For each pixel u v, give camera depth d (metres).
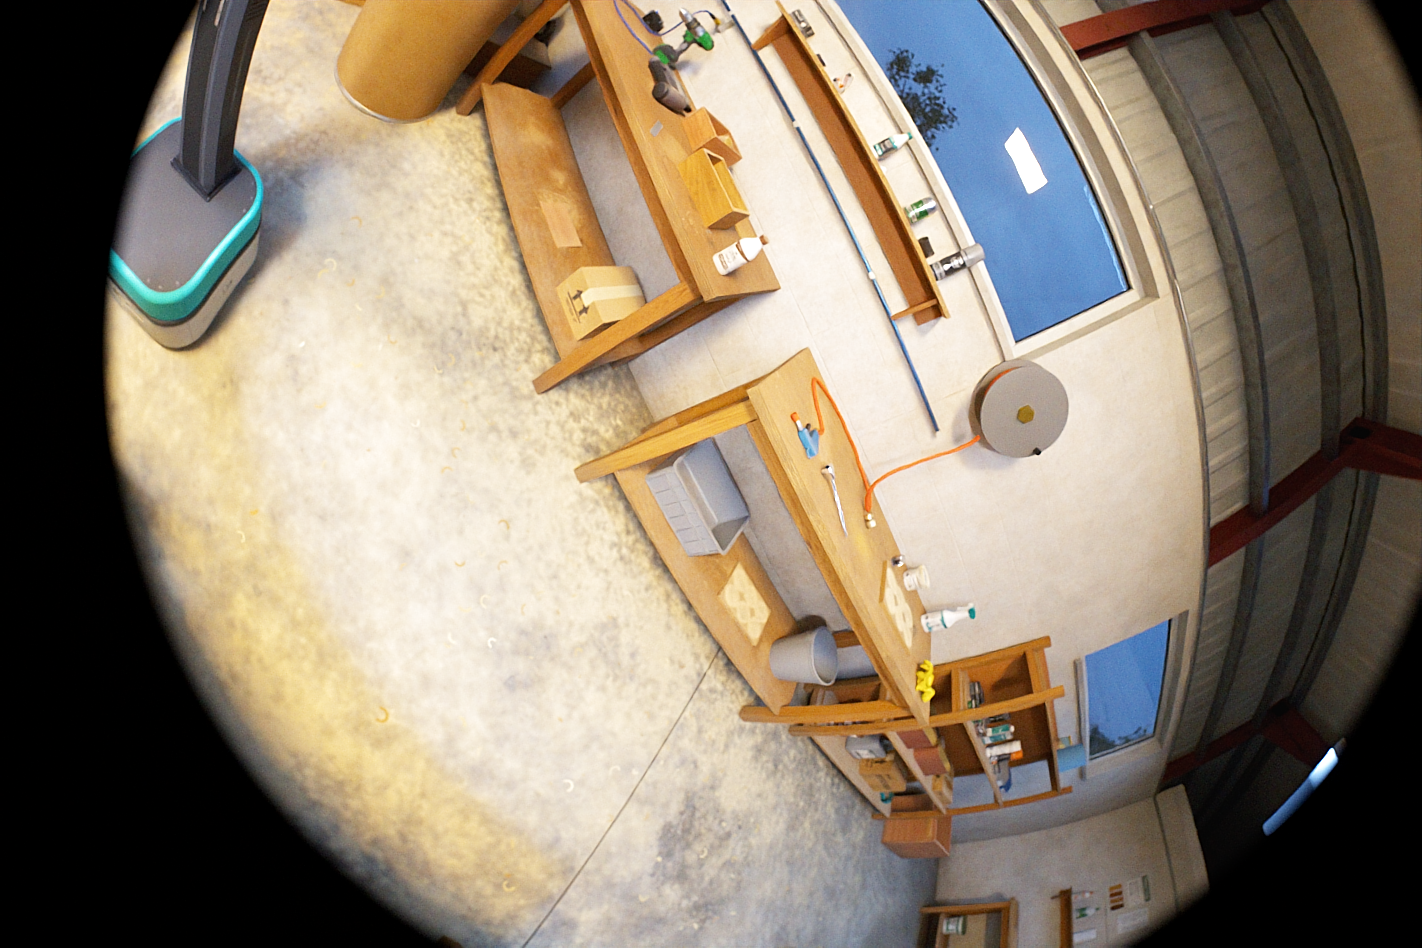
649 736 1.041
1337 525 0.939
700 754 1.156
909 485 1.616
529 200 1.363
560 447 1.369
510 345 1.321
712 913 0.608
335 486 0.596
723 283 1.108
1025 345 1.490
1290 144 0.803
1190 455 1.215
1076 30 1.075
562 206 1.531
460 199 1.258
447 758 0.480
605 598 1.238
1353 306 0.828
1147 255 1.172
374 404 0.778
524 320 1.421
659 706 1.159
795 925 0.734
